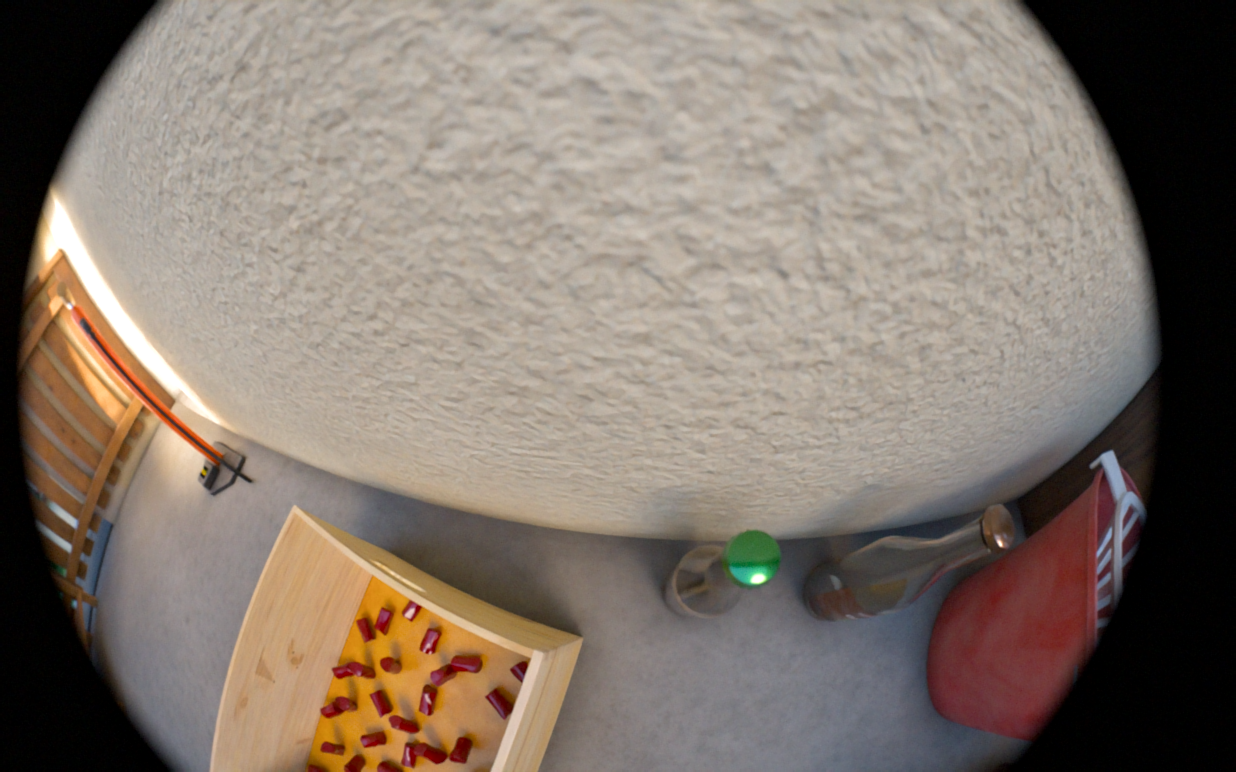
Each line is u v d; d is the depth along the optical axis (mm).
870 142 51
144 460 542
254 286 123
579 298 110
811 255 81
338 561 279
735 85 52
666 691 235
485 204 86
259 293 127
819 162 60
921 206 57
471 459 240
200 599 262
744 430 155
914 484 187
